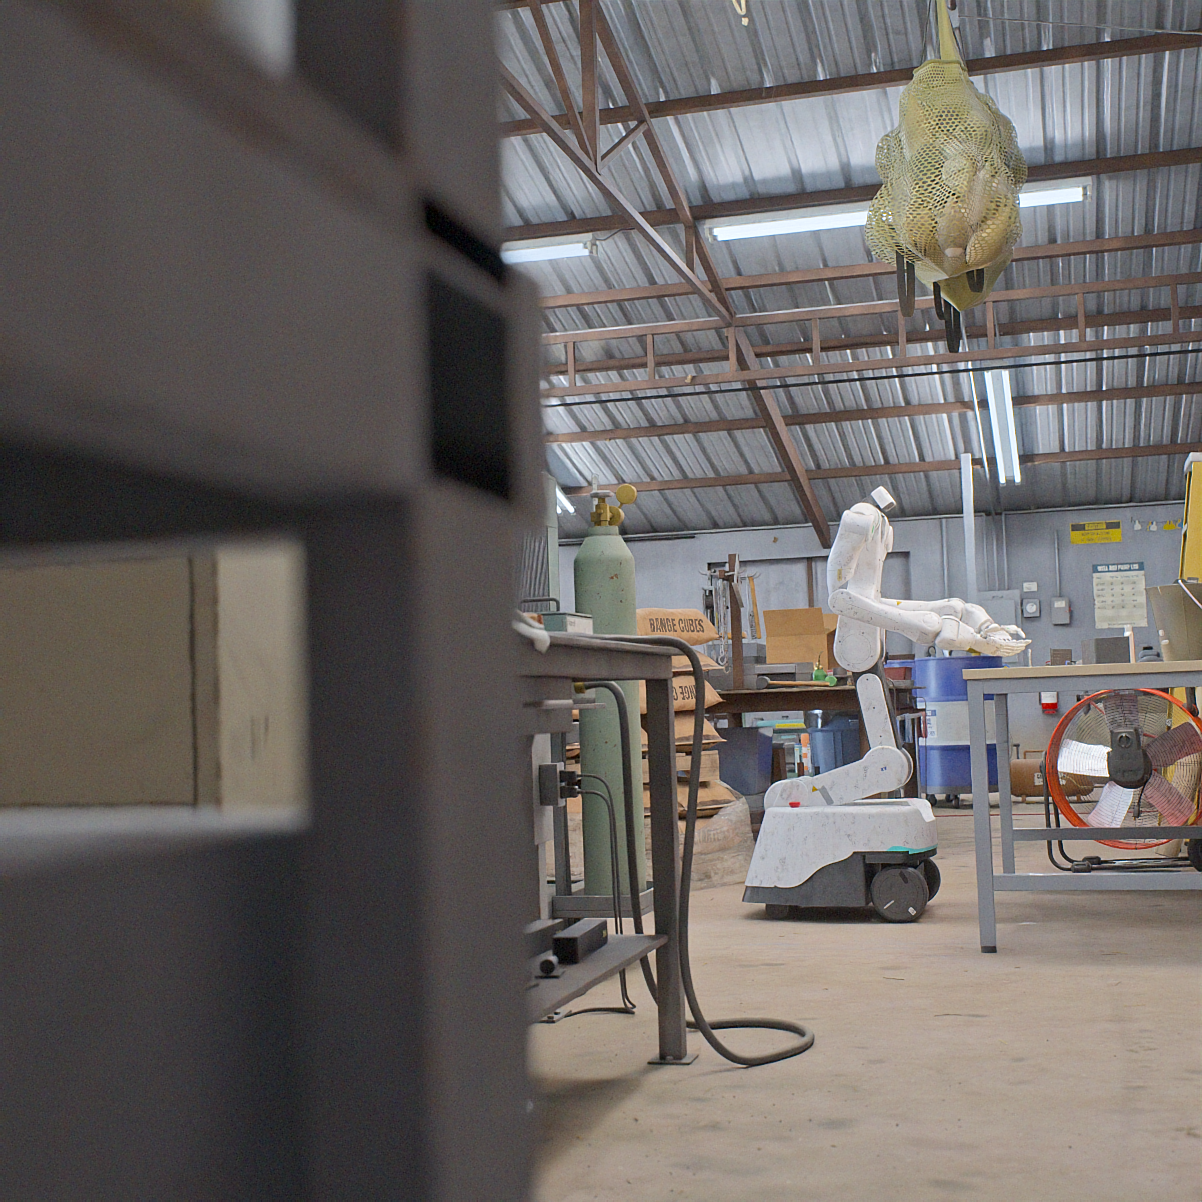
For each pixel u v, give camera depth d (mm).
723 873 7032
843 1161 2705
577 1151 2823
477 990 477
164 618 1836
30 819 570
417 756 449
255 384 364
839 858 5594
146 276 323
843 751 10569
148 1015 433
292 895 503
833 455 14854
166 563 1839
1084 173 10230
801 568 16641
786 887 5668
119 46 318
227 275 354
